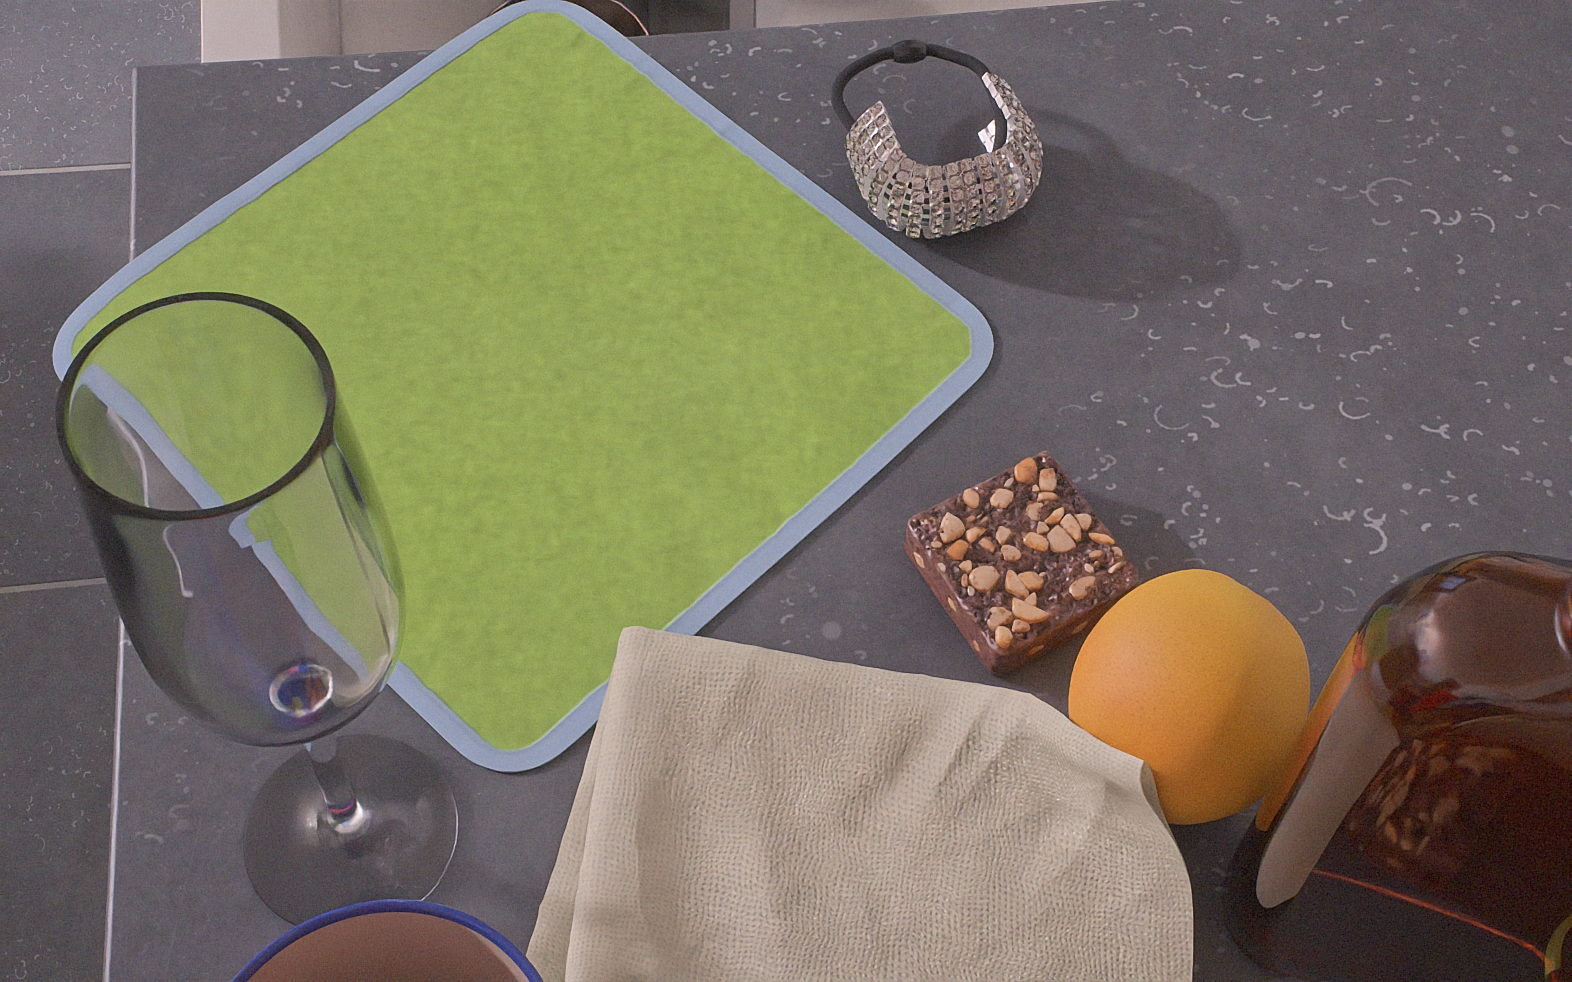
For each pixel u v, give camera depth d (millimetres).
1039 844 609
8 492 1714
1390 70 769
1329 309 716
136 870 604
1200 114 757
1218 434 690
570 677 637
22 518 1702
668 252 717
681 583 654
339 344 694
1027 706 608
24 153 1883
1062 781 604
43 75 1927
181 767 620
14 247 1832
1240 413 694
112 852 607
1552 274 726
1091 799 599
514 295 706
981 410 691
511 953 492
